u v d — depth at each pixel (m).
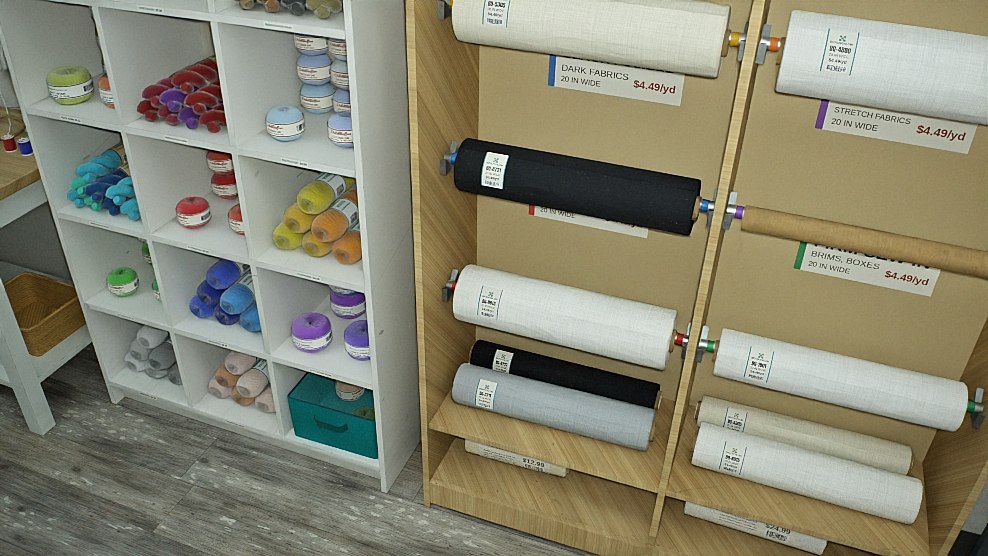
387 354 2.049
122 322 2.475
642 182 1.609
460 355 2.190
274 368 2.159
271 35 1.828
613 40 1.447
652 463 1.964
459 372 2.072
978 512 2.018
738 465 1.871
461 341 2.172
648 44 1.428
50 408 2.497
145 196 2.005
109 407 2.511
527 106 1.864
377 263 1.876
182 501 2.209
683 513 2.098
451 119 1.763
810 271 1.826
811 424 1.970
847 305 1.837
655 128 1.782
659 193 1.594
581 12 1.451
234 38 1.706
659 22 1.412
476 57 1.825
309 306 2.270
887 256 1.517
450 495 2.163
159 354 2.393
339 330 2.228
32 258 2.875
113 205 2.110
